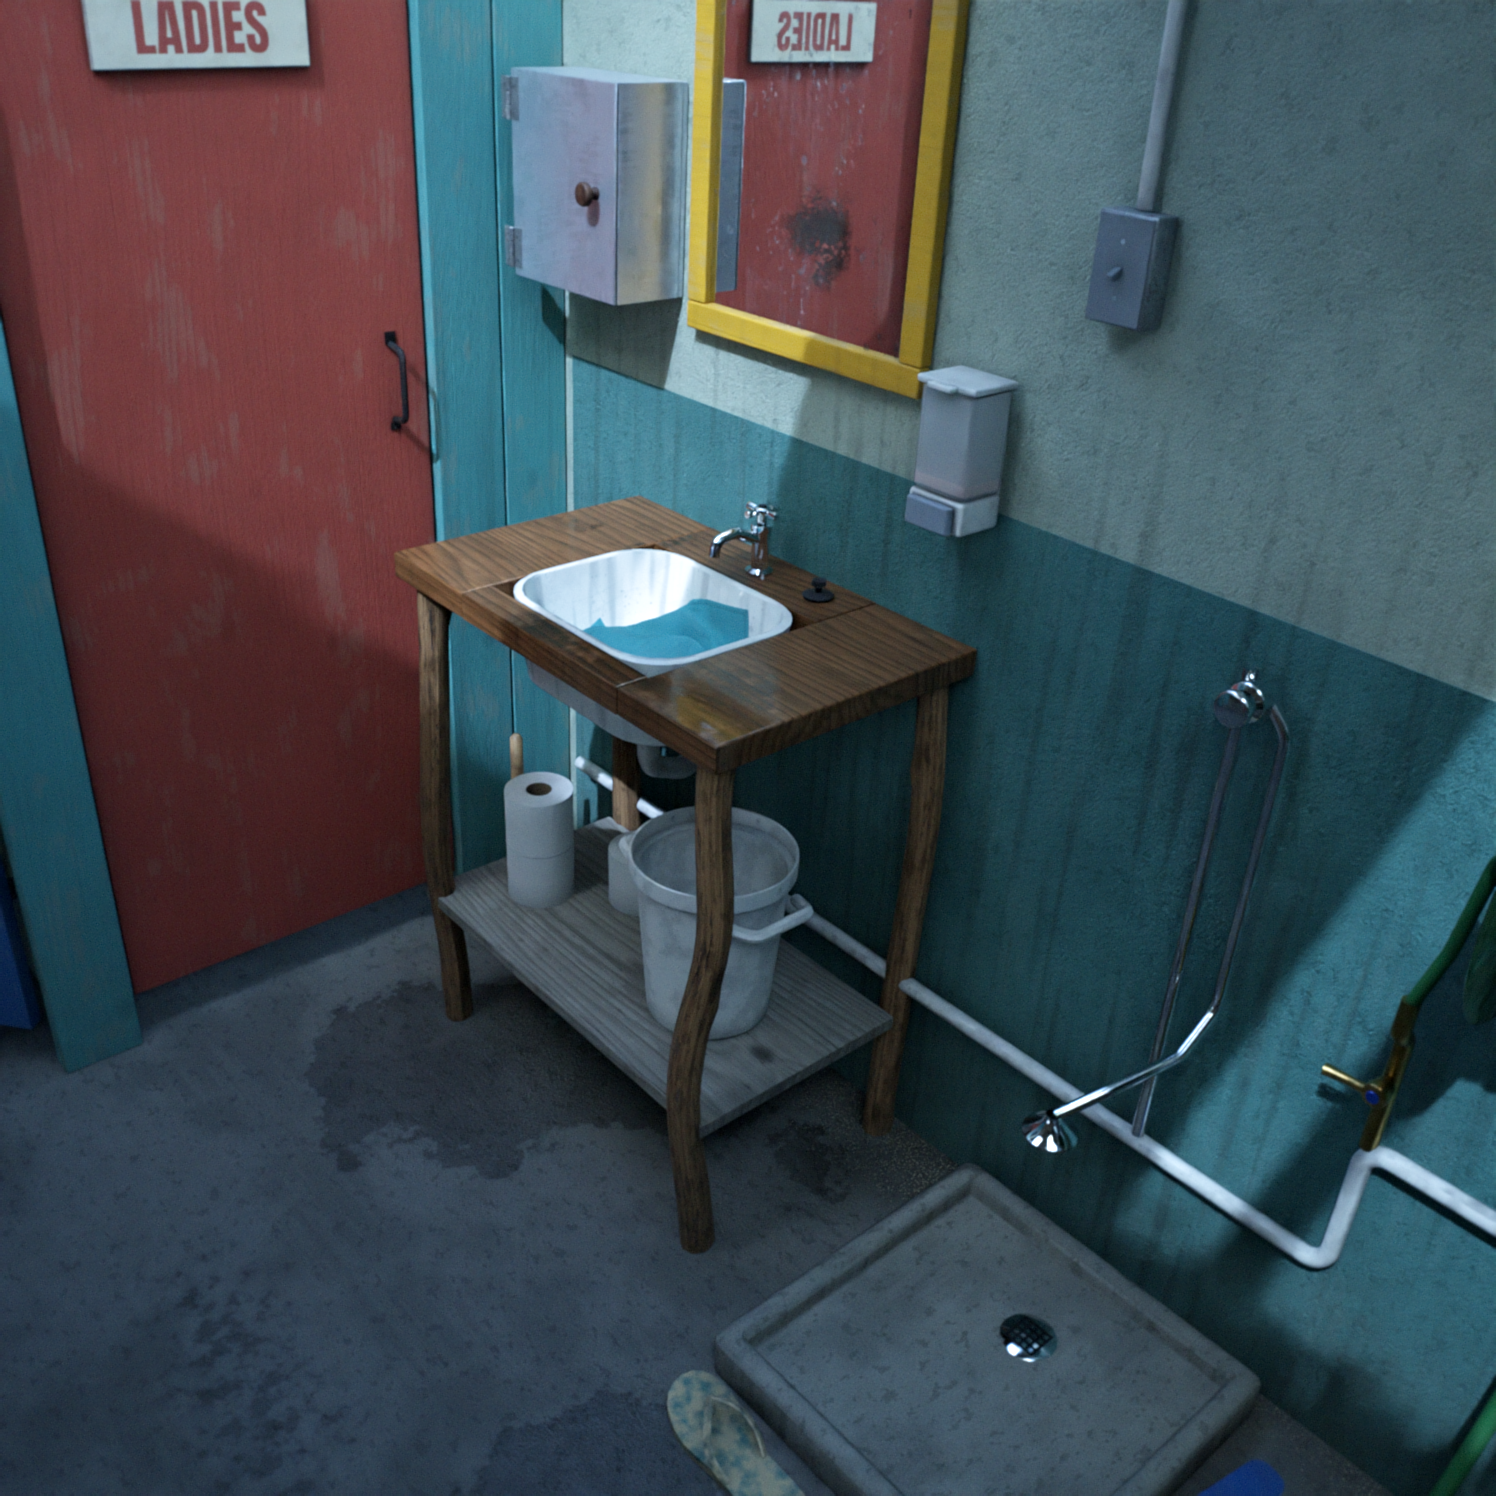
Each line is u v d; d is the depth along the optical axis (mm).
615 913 2374
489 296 2296
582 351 2402
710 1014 1876
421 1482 1754
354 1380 1876
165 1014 2491
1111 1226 2049
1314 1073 1707
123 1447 1771
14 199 1804
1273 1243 1775
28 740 2081
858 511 2016
